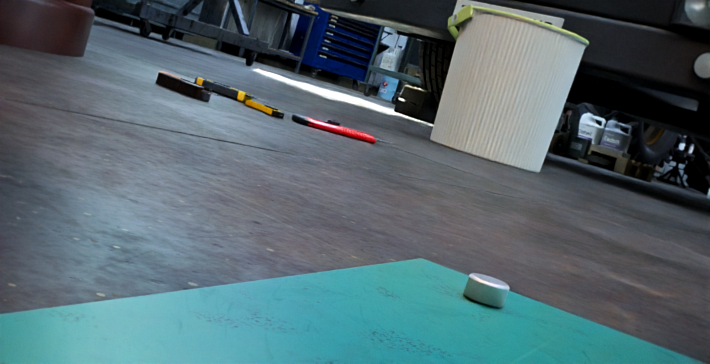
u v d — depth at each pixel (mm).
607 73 3444
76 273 301
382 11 4143
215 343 234
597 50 3413
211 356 223
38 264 298
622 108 4776
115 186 473
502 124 2277
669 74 3241
